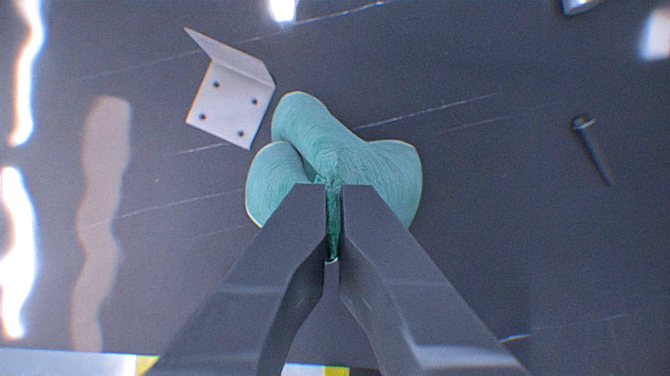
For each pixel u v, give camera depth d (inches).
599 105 11.97
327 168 4.53
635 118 12.00
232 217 11.98
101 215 11.94
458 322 2.57
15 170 11.87
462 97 11.92
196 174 11.93
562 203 12.07
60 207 11.92
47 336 12.06
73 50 11.76
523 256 12.12
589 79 11.94
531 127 11.98
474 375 2.27
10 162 11.86
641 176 12.06
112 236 11.97
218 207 11.97
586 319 12.21
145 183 11.92
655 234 12.13
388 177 6.54
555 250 12.12
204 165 11.92
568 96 11.95
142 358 41.31
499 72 11.91
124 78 11.80
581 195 12.07
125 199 11.93
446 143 11.97
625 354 12.26
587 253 12.13
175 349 2.31
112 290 12.03
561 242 12.11
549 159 12.02
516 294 12.16
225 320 2.49
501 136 11.98
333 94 11.88
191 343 2.34
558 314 12.19
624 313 12.21
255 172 7.26
